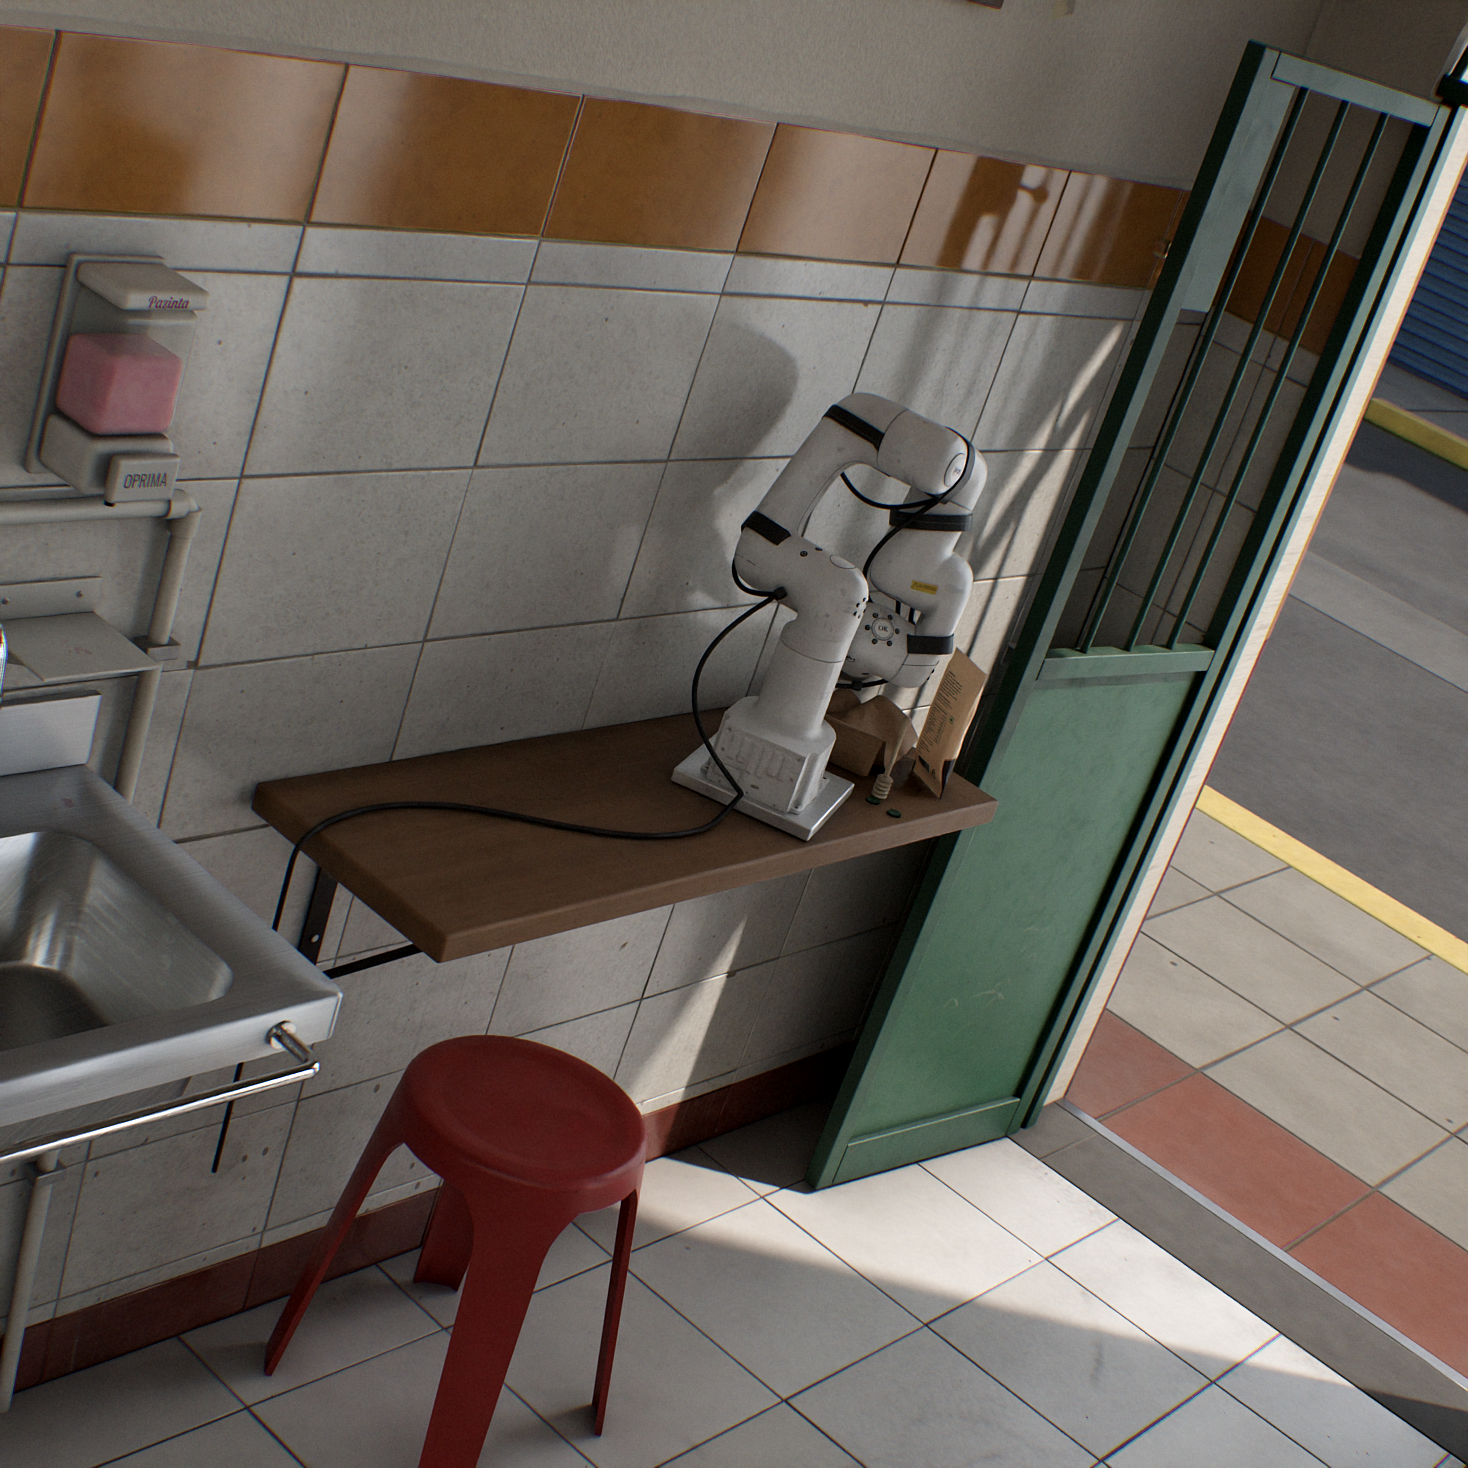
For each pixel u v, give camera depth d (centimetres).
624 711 276.0
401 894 222.0
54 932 202.5
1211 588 340.6
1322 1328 352.3
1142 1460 308.1
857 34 245.4
